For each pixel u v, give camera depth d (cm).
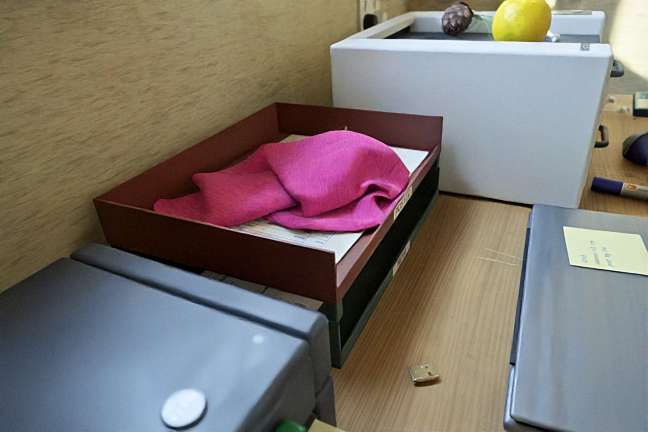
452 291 47.8
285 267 36.6
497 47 55.5
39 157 42.5
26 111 40.7
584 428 31.3
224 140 59.5
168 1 52.9
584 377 34.9
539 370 35.7
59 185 44.7
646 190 61.1
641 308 41.0
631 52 111.8
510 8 59.6
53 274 30.5
